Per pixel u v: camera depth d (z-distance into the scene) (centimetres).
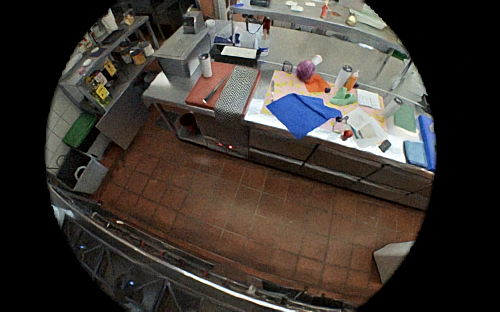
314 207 173.8
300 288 141.3
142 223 172.1
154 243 109.2
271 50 162.0
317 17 115.2
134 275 79.8
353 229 161.6
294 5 122.2
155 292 76.3
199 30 151.9
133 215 176.0
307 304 86.4
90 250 79.5
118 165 203.8
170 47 136.9
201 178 192.7
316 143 123.2
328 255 152.5
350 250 152.9
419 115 122.7
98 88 158.8
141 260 79.5
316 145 125.2
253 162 199.0
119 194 186.9
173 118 233.1
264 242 161.1
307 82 136.5
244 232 165.9
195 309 72.5
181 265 90.2
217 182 189.9
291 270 148.8
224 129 151.7
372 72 146.0
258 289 92.0
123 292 71.2
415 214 161.4
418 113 123.6
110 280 77.8
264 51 153.3
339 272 144.9
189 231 167.7
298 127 119.8
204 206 178.7
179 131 207.7
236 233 165.8
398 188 137.7
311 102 127.8
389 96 132.0
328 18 114.9
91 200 160.8
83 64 138.0
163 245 108.5
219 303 69.0
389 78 142.6
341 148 116.1
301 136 118.5
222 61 154.5
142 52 207.4
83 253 83.7
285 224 167.7
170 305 73.6
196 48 141.7
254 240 162.3
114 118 166.7
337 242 157.2
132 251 81.4
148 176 195.9
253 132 138.2
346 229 162.1
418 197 138.1
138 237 107.2
